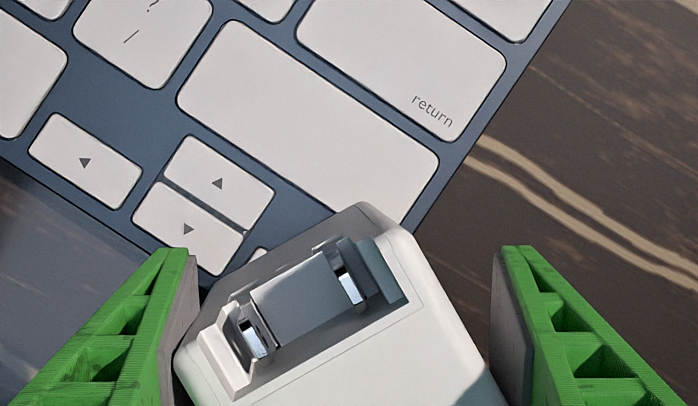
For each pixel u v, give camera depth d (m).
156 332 0.129
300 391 0.130
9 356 0.198
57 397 0.116
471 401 0.131
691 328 0.208
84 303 0.199
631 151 0.207
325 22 0.193
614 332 0.129
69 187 0.194
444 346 0.131
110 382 0.118
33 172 0.193
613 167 0.206
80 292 0.199
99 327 0.130
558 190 0.206
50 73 0.191
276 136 0.194
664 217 0.207
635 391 0.117
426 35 0.195
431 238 0.204
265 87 0.194
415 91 0.195
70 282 0.198
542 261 0.149
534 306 0.136
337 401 0.130
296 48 0.194
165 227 0.194
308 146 0.195
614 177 0.206
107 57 0.192
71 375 0.122
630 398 0.117
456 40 0.195
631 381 0.119
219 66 0.193
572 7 0.205
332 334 0.137
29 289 0.198
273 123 0.194
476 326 0.205
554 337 0.128
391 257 0.130
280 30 0.194
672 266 0.208
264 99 0.194
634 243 0.207
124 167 0.193
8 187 0.197
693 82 0.207
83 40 0.191
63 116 0.195
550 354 0.124
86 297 0.199
